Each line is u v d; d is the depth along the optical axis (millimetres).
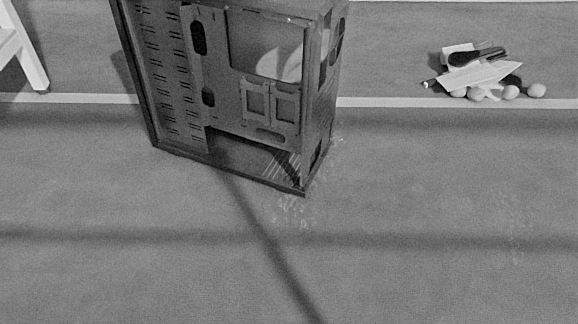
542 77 1406
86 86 1364
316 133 925
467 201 1009
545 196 1021
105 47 1550
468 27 1670
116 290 838
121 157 1120
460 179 1063
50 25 1679
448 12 1769
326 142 1098
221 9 788
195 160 1091
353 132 1198
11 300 822
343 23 875
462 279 857
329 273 866
